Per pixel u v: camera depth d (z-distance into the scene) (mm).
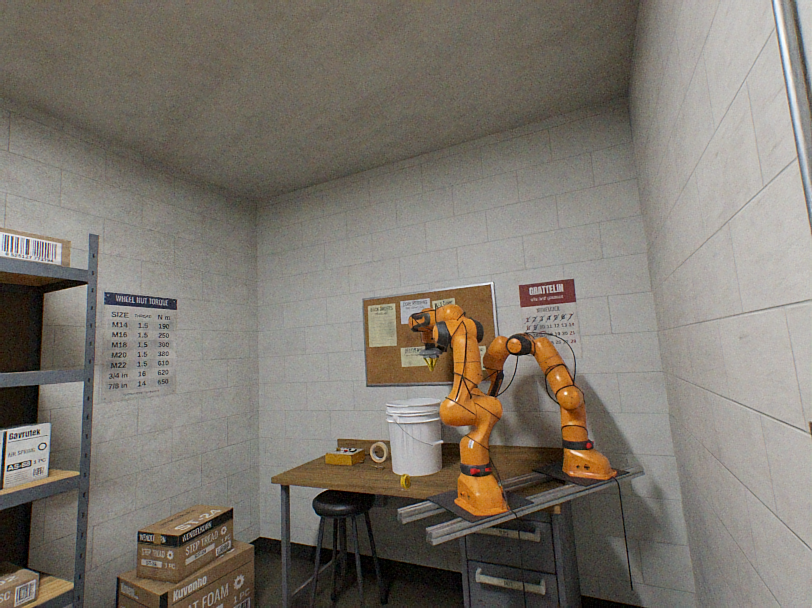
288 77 1892
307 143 2471
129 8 1496
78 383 2067
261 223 3266
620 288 2121
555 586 1580
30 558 1842
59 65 1753
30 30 1573
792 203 608
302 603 2319
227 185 2986
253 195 3189
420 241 2642
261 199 3275
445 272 2548
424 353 2161
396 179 2759
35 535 1864
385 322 2680
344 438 2764
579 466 1776
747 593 1078
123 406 2245
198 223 2798
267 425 3063
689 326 1348
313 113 2176
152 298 2448
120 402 2234
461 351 1578
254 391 3089
